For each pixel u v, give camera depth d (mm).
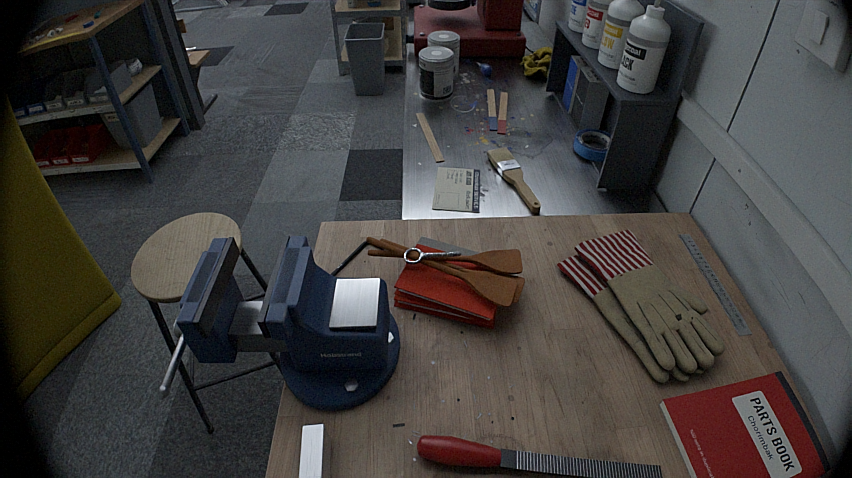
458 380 532
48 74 2297
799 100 514
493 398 515
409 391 520
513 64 1424
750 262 629
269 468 447
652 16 715
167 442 1290
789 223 524
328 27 4364
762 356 550
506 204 871
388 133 2748
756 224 615
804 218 510
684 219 766
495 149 993
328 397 493
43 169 2225
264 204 2202
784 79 538
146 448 1267
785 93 539
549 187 916
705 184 744
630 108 778
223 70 3552
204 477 1220
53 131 2338
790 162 539
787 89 534
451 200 875
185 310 420
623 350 564
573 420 494
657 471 441
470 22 1538
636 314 571
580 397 515
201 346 474
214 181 2350
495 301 567
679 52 740
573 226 748
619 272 626
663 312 569
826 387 466
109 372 1458
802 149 515
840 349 447
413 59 1445
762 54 578
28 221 1234
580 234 733
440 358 554
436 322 596
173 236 1121
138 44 2326
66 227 1381
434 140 1046
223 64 3656
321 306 485
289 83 3318
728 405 486
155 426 1325
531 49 1536
